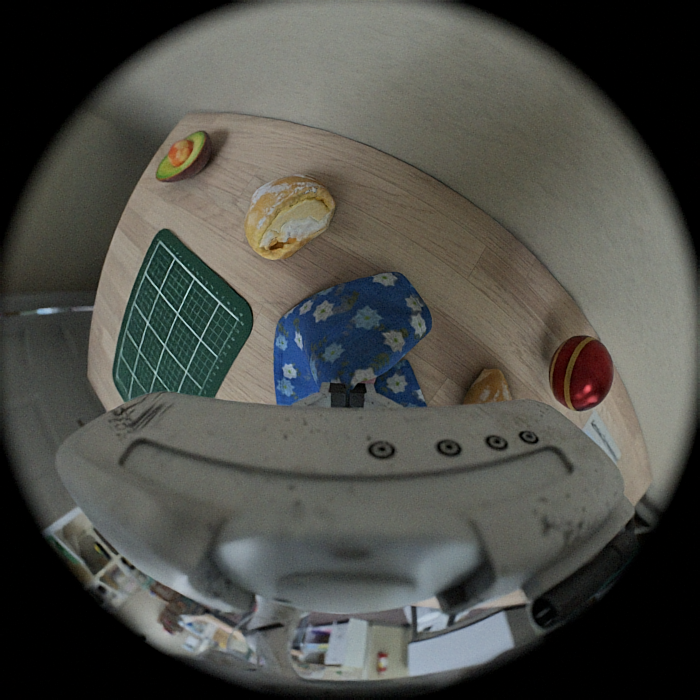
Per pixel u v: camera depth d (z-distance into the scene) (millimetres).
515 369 187
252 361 218
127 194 543
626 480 166
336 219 191
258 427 70
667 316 51
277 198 144
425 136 128
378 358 139
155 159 204
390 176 179
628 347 122
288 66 89
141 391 249
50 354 323
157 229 216
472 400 169
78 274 501
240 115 182
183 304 219
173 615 1772
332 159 182
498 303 182
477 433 66
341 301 171
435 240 183
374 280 177
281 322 202
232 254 207
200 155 166
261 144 187
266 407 83
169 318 224
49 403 241
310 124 178
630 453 163
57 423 237
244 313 210
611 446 171
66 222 320
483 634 324
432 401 201
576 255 121
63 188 223
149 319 230
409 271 189
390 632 1365
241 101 155
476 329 188
